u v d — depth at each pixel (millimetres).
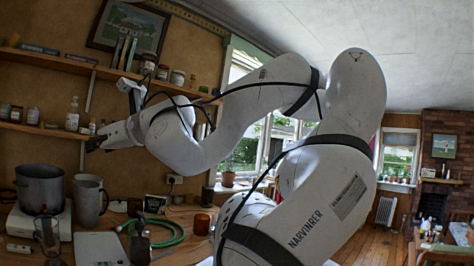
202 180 1334
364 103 239
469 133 1456
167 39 1105
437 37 738
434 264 504
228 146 383
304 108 392
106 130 398
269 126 1898
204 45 1288
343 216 151
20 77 558
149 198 886
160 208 896
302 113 401
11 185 525
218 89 1388
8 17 427
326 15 1054
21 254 250
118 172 956
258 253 141
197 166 381
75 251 393
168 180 1132
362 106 240
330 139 219
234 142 370
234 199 262
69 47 729
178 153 333
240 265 148
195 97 1137
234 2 1116
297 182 192
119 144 411
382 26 948
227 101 339
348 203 152
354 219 154
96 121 869
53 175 584
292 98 342
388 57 1288
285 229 151
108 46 860
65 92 745
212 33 1324
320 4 965
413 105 2239
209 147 408
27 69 582
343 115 252
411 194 2397
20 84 563
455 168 1620
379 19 896
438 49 841
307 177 170
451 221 1418
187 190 1257
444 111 1884
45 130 558
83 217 564
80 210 563
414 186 2264
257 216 190
